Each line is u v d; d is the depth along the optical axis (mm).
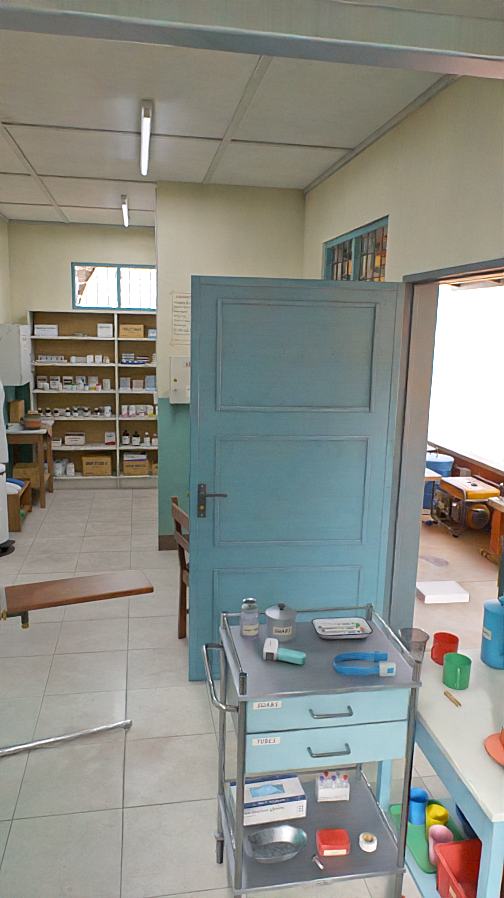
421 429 3212
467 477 6063
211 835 2301
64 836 2280
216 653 3264
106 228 6766
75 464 7191
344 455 3137
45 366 6928
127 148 3800
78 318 6889
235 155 3898
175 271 4764
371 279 3552
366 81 2680
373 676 1785
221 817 2060
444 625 3983
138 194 5152
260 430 3061
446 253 2637
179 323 4842
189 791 2515
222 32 280
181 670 3392
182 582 3664
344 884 2112
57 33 285
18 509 5505
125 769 2630
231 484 3097
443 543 5515
